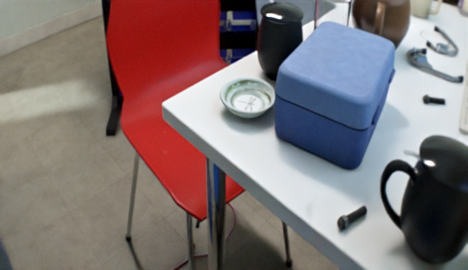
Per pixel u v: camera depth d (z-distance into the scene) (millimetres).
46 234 1403
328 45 588
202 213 855
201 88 680
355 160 506
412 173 380
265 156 542
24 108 2068
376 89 499
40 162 1721
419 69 749
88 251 1355
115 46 1057
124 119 1081
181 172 939
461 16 1014
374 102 493
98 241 1392
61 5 2846
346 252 416
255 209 1528
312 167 524
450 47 841
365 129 484
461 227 347
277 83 540
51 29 2831
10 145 1812
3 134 1881
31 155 1758
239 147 557
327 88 493
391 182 499
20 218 1456
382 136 577
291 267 1318
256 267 1321
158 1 1136
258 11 1353
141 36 1122
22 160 1728
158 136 1064
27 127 1930
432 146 373
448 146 367
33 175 1652
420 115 621
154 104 1164
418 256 403
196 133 584
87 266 1305
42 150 1788
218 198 706
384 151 549
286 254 1302
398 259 404
